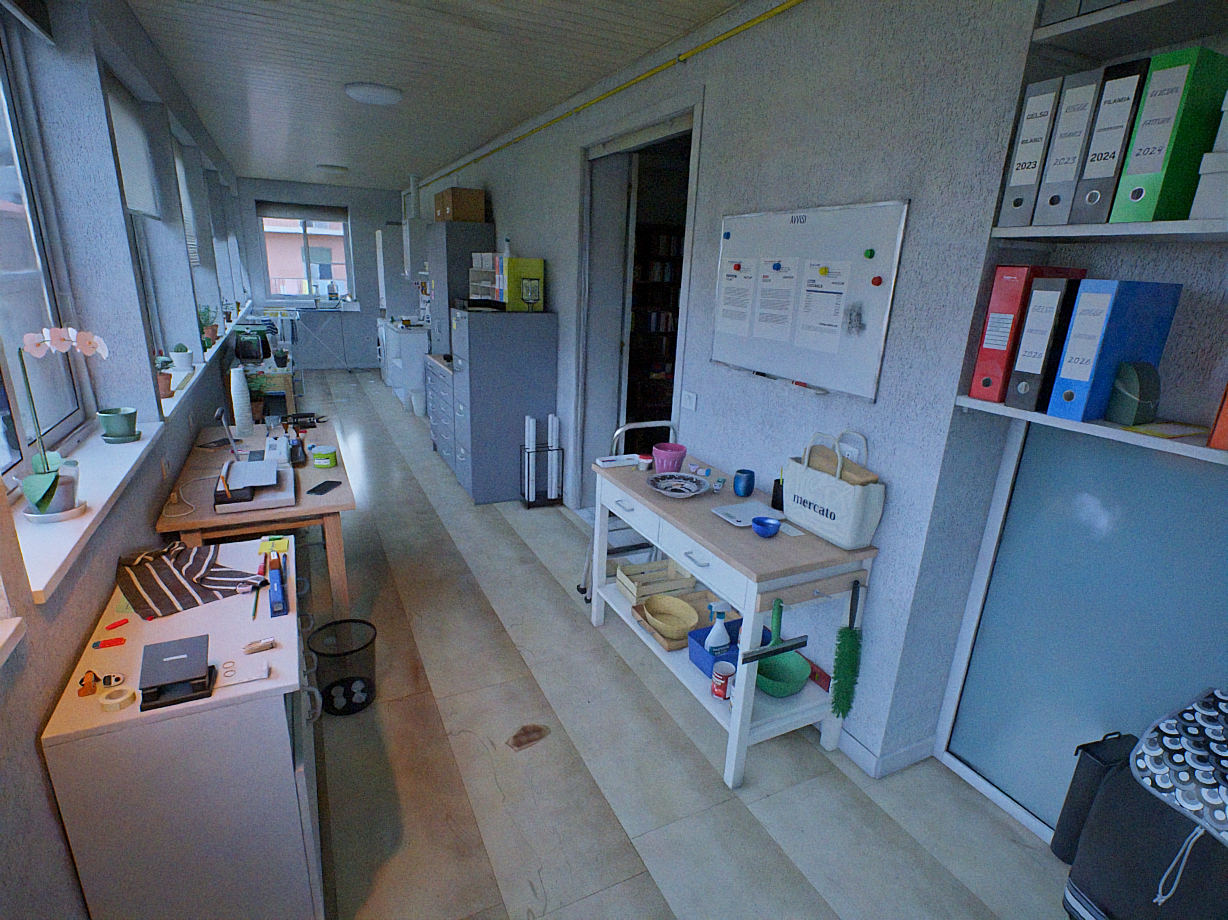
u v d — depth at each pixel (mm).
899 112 1815
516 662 2682
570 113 3714
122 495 1805
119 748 1181
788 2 2100
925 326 1808
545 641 2841
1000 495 1942
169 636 1429
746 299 2487
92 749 1160
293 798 1367
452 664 2650
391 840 1833
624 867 1781
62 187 2066
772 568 1847
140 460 1979
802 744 2281
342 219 9135
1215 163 1222
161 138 3287
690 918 1648
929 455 1837
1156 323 1487
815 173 2121
